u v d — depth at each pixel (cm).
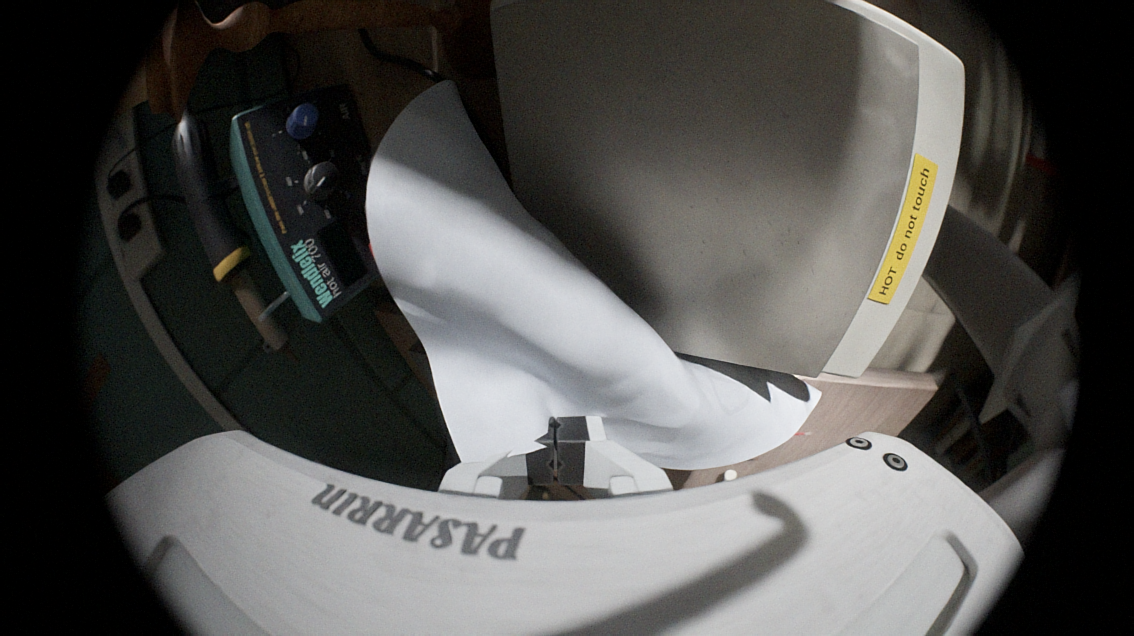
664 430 7.7
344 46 9.9
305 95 9.1
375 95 12.6
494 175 5.5
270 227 9.9
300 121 9.0
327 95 10.6
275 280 15.9
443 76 11.0
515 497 7.1
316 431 25.5
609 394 6.7
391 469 37.0
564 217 7.2
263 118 7.1
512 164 6.7
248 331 17.3
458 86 11.2
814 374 6.9
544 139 6.0
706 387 7.6
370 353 34.3
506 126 6.0
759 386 9.9
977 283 10.1
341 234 14.7
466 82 11.0
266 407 19.1
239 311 16.1
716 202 5.5
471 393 8.0
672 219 6.1
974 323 11.0
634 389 6.5
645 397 6.7
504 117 5.9
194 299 10.4
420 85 11.6
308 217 12.2
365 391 33.4
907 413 11.5
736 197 5.2
